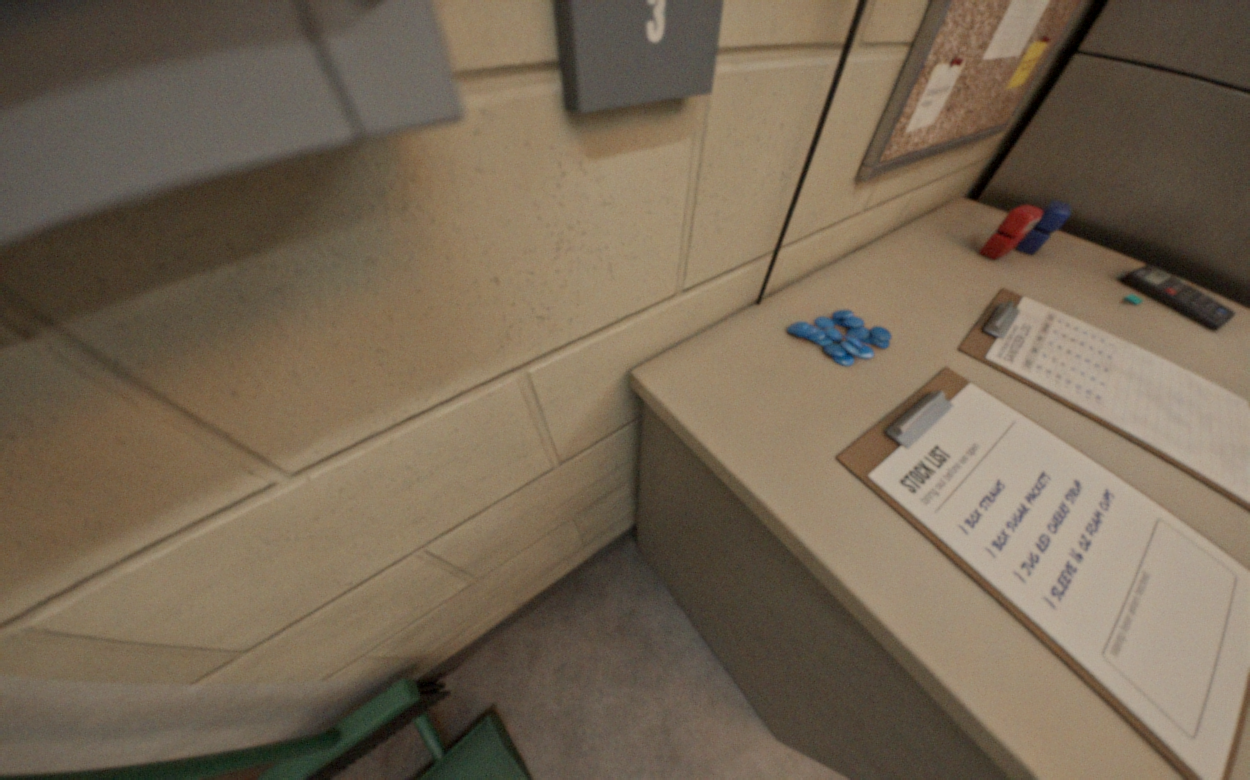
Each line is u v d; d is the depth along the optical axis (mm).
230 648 317
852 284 513
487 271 238
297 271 173
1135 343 423
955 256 569
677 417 359
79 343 136
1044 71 611
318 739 452
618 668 802
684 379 392
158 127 62
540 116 195
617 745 713
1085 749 184
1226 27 404
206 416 188
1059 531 266
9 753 222
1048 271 540
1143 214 584
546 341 314
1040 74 608
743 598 471
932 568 258
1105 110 563
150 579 224
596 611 881
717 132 274
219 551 246
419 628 552
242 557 262
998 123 602
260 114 70
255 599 298
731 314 489
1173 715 185
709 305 439
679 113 244
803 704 473
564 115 202
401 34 75
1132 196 585
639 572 940
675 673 793
